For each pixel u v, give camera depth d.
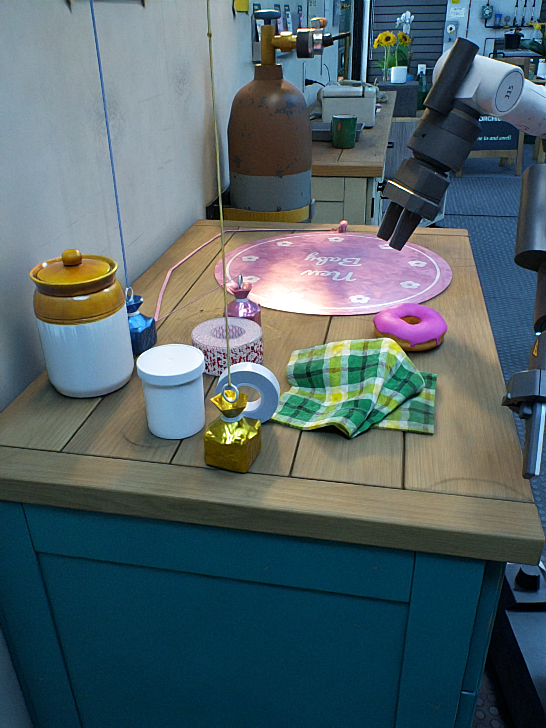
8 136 0.747
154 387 0.682
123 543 0.683
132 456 0.687
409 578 0.628
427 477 0.647
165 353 0.712
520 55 6.492
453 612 0.639
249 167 1.497
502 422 0.730
